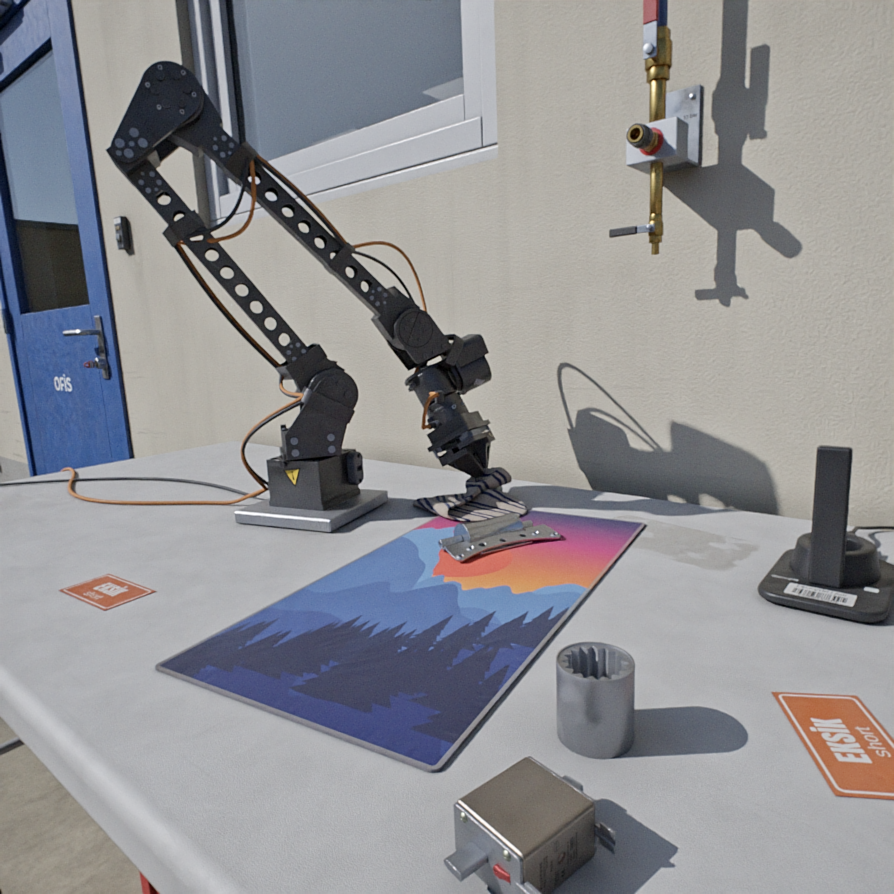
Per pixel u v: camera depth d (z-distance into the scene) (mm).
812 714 391
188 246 769
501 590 592
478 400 1098
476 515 820
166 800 343
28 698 453
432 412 896
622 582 604
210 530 829
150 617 574
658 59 747
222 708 427
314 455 837
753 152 766
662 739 375
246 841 313
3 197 2390
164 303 1734
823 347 754
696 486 879
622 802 327
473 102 1061
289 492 847
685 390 867
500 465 1091
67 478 1199
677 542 706
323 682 448
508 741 379
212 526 847
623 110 856
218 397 1638
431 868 292
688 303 844
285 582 642
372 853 302
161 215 754
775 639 485
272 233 1382
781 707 399
